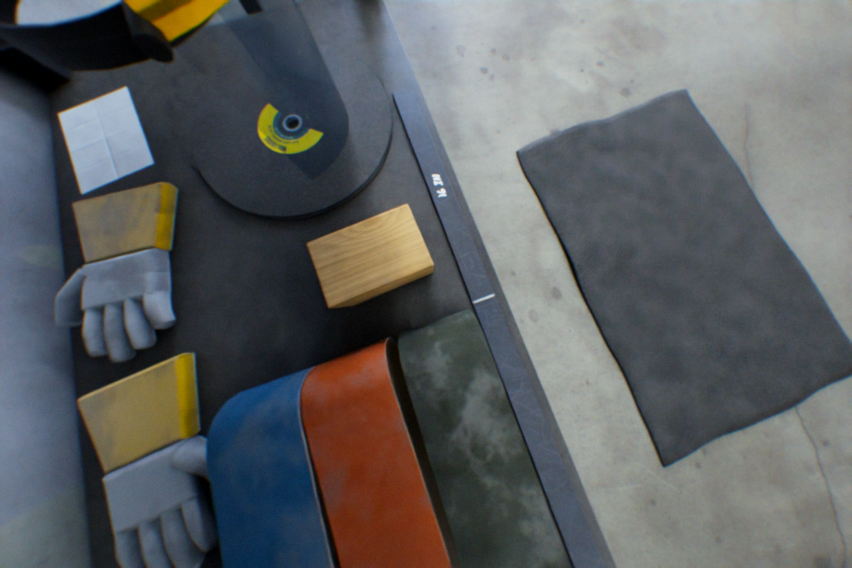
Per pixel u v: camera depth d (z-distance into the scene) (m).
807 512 0.461
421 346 0.229
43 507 0.251
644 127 0.598
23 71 0.343
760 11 0.676
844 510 0.462
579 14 0.671
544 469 0.274
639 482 0.469
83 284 0.289
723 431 0.481
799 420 0.490
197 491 0.256
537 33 0.659
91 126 0.355
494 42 0.653
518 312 0.526
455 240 0.322
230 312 0.309
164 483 0.252
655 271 0.536
